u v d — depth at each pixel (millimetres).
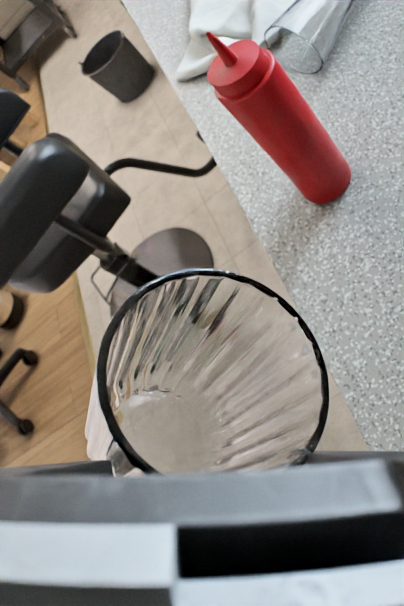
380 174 449
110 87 2374
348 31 534
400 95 464
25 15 4203
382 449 366
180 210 1959
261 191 528
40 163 1019
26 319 2339
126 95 2431
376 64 495
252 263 1663
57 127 2867
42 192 1059
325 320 434
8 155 3159
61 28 3512
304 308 450
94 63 2445
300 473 51
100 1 3275
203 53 676
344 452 113
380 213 436
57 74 3186
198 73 656
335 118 503
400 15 497
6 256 1107
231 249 1737
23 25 3537
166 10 798
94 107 2684
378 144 461
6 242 1084
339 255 447
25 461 2001
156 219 2025
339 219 460
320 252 460
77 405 1925
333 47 539
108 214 1267
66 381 2012
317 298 446
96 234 1242
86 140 2596
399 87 468
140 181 2179
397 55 482
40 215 1090
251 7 604
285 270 476
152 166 1539
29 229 1096
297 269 468
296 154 409
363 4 536
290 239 485
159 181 2100
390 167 445
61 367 2061
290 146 400
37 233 1114
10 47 3499
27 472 79
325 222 468
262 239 505
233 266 1706
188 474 51
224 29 619
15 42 3473
